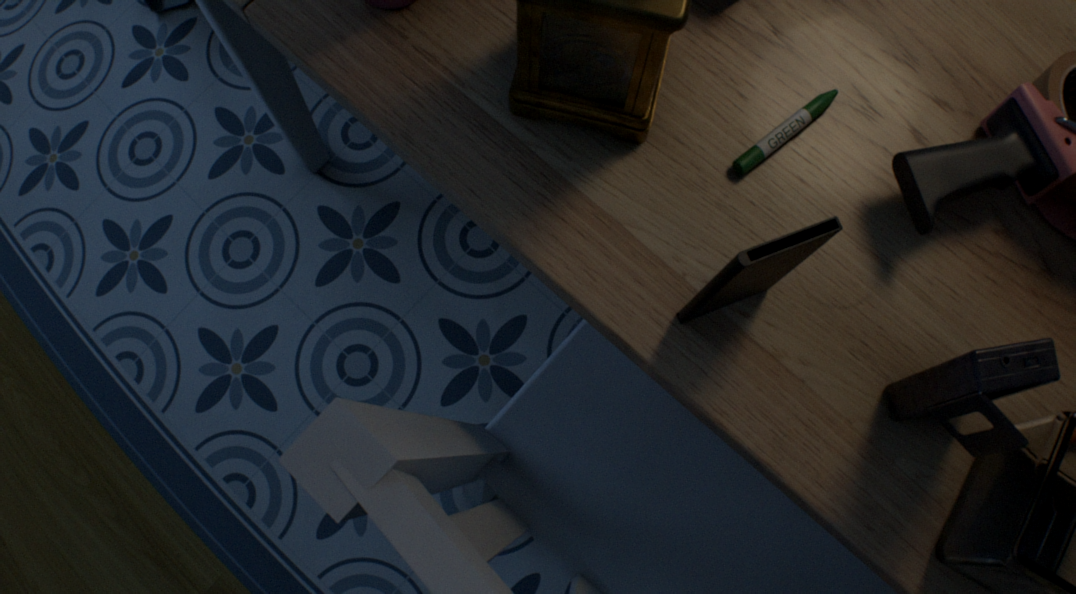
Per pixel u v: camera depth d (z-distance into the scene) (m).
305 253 1.283
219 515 1.170
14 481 1.164
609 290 0.507
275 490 1.185
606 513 0.756
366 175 1.321
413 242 1.294
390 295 1.271
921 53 0.563
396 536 0.303
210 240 1.283
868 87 0.553
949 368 0.413
